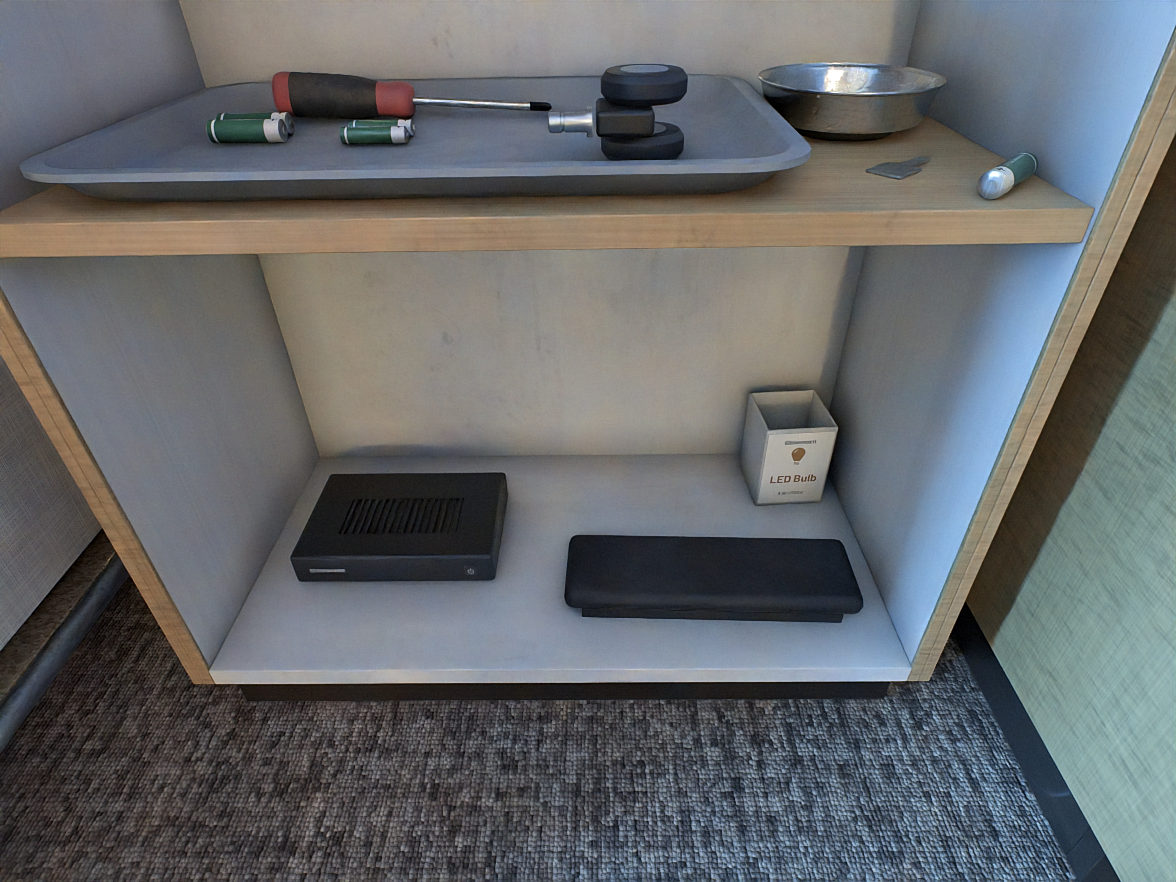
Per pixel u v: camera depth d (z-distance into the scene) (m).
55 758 0.594
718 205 0.356
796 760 0.582
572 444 0.774
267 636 0.586
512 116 0.524
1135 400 0.425
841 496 0.709
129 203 0.375
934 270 0.509
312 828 0.544
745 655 0.563
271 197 0.368
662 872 0.514
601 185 0.358
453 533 0.632
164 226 0.351
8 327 0.379
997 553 0.575
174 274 0.520
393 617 0.600
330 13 0.533
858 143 0.453
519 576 0.636
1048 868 0.512
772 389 0.730
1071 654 0.485
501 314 0.681
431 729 0.610
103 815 0.555
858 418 0.661
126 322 0.467
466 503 0.665
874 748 0.589
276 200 0.375
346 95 0.501
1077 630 0.479
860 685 0.614
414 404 0.744
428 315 0.682
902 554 0.567
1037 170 0.388
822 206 0.352
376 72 0.557
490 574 0.621
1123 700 0.437
